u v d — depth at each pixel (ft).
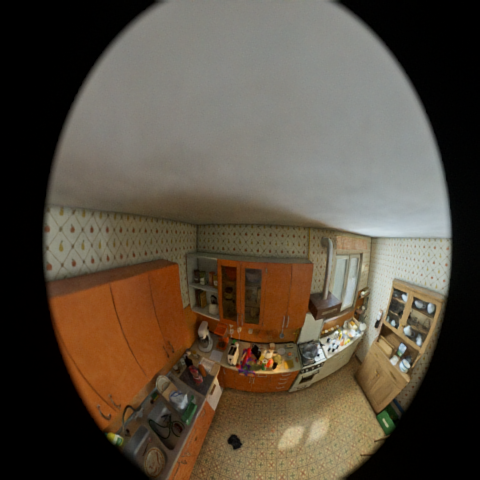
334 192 0.968
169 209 2.090
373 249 3.198
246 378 3.457
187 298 4.623
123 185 0.427
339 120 0.178
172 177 0.873
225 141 0.582
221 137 0.540
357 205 0.936
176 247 4.014
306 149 0.544
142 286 1.398
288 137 0.497
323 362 2.730
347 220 1.959
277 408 2.076
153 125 0.209
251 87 0.215
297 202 1.701
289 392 3.014
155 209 1.834
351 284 4.419
